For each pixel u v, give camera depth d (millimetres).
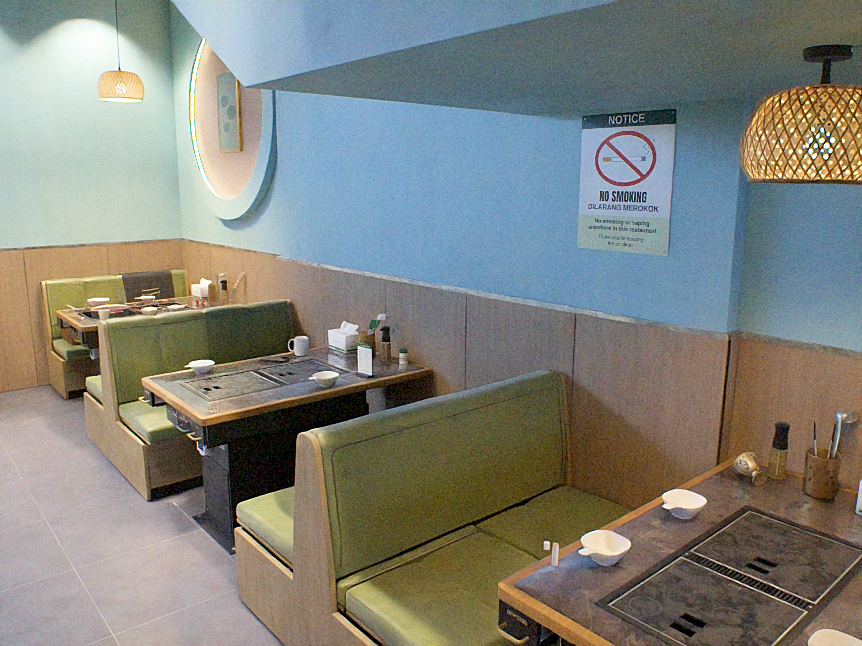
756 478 2220
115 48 5790
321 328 4471
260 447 3276
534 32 1326
